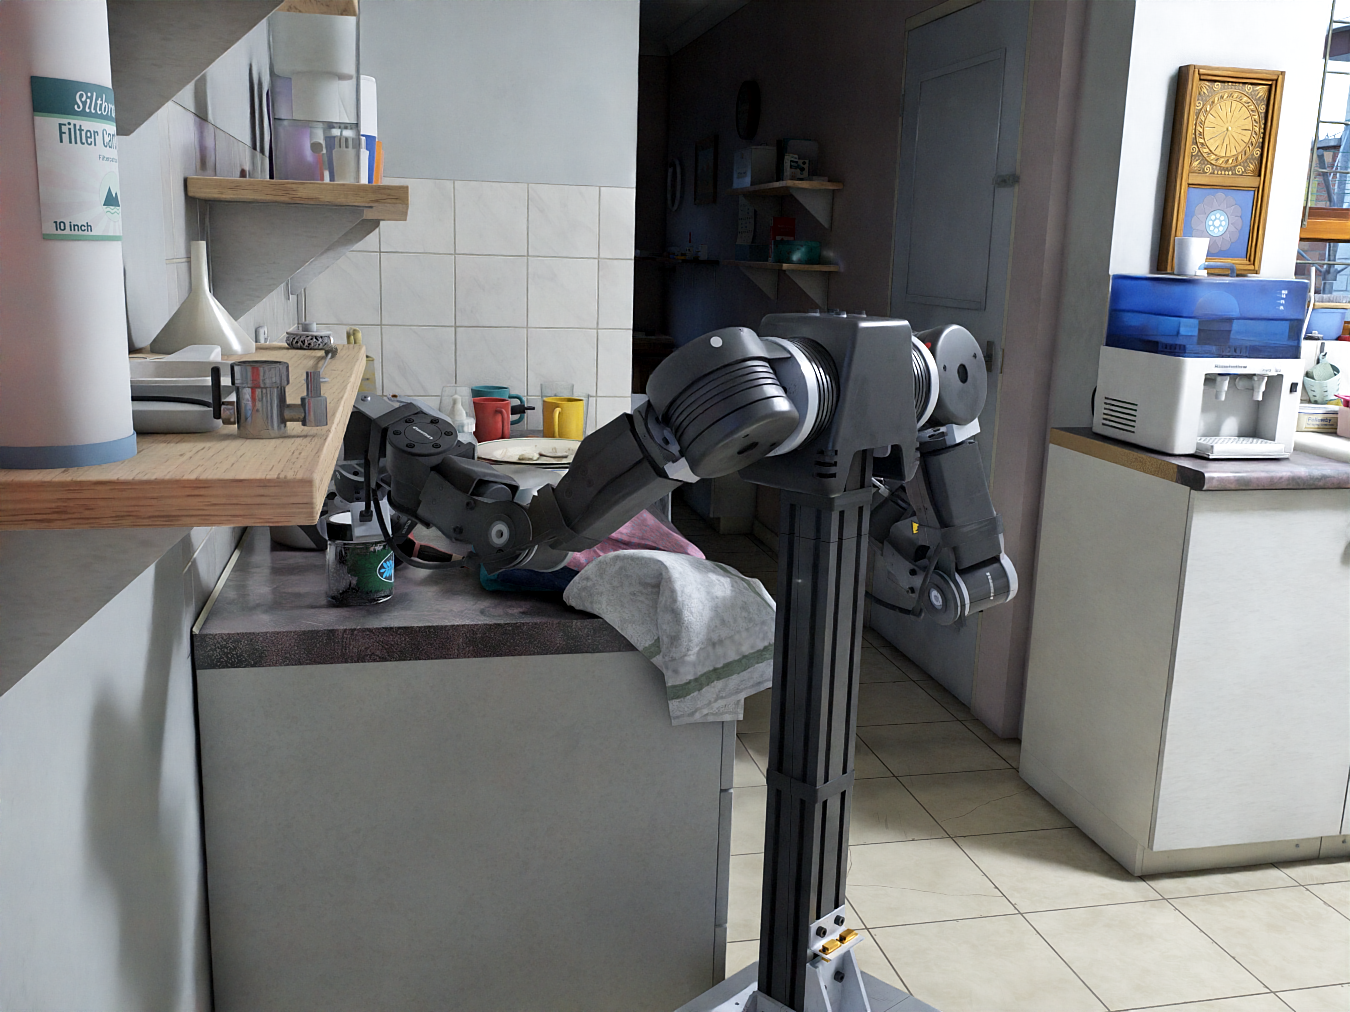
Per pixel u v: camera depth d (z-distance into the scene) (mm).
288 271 1379
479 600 1371
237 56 1650
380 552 1331
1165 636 2509
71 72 469
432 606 1343
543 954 1385
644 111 7396
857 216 4368
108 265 495
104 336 496
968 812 2909
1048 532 2962
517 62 2503
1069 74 3011
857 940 1217
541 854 1359
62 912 766
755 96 5525
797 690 1166
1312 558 2503
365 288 2528
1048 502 2960
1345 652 2571
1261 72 2834
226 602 1333
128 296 976
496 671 1304
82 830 815
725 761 1387
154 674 1052
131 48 909
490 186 2542
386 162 2487
